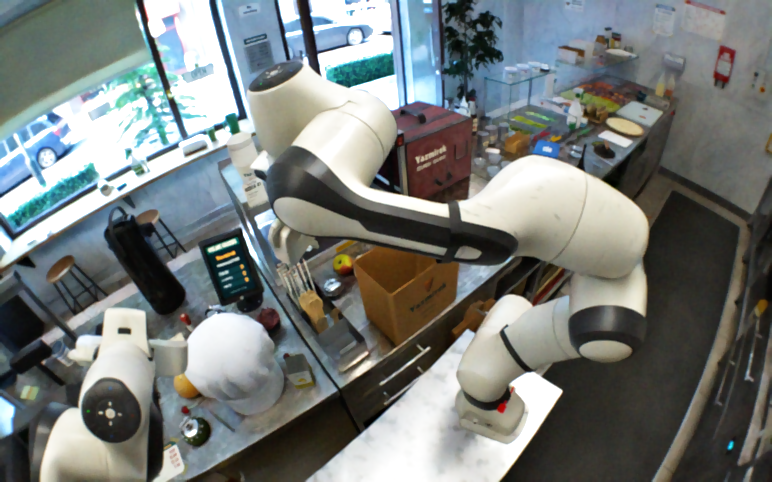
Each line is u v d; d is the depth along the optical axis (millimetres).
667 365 1520
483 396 591
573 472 1240
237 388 711
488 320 682
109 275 2574
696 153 2553
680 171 2794
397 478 752
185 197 2773
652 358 1583
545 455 1339
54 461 218
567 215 298
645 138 1951
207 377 669
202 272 1290
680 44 2200
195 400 858
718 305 1711
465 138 1459
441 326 1095
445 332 1143
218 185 2929
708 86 2152
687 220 2422
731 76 1902
